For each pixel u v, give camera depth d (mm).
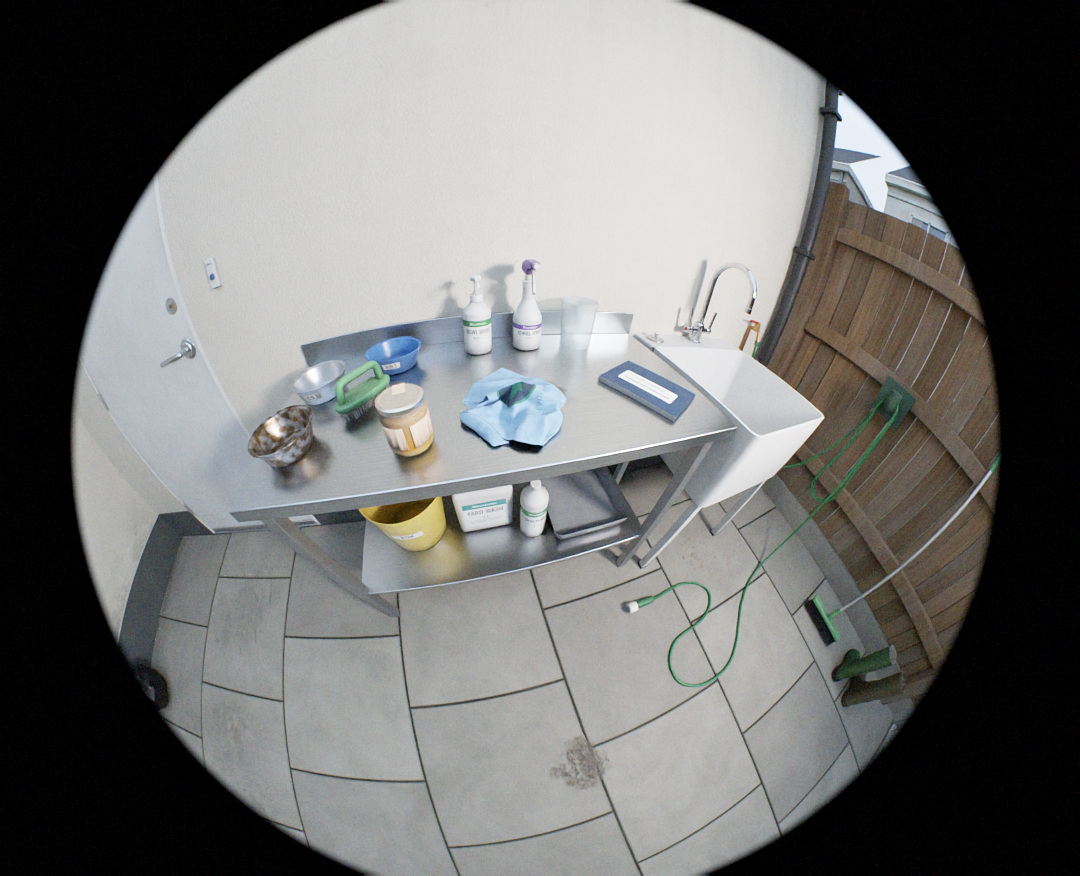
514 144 444
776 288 930
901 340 515
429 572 811
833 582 935
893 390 531
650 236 696
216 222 274
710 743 539
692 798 372
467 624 938
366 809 298
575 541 935
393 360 588
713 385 1084
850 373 837
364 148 347
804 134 352
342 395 465
